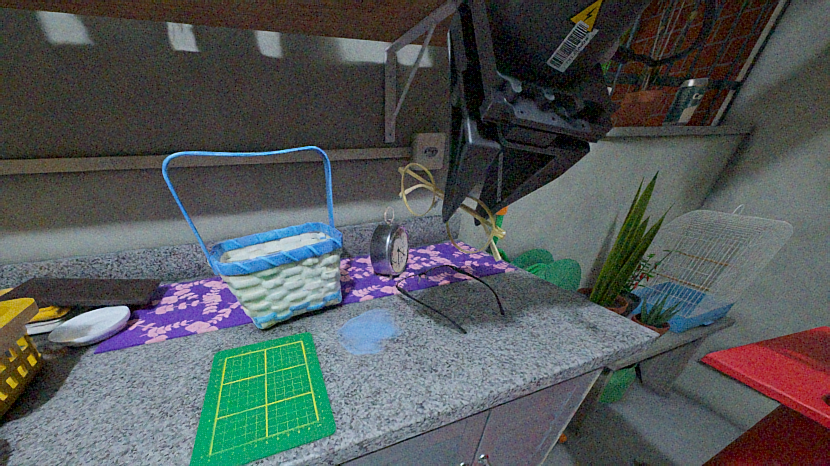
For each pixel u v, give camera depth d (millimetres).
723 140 979
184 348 375
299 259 350
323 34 432
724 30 1941
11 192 438
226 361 346
